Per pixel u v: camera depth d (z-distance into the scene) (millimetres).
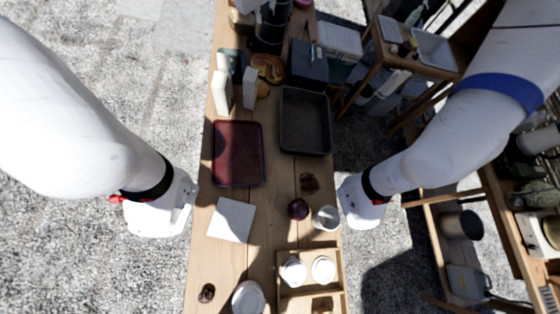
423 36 1413
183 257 1196
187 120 1472
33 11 1395
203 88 1590
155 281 1133
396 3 1970
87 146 165
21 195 1081
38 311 965
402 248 1645
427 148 299
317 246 574
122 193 368
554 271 998
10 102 146
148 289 1112
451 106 291
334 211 538
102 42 1473
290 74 652
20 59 165
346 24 2391
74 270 1043
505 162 1055
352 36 1346
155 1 1707
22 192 1084
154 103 1441
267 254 529
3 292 949
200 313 450
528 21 204
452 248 1492
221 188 548
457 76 1355
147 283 1122
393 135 2025
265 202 571
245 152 594
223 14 745
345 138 1838
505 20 222
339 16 2395
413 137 1749
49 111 156
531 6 200
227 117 619
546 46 203
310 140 676
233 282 487
